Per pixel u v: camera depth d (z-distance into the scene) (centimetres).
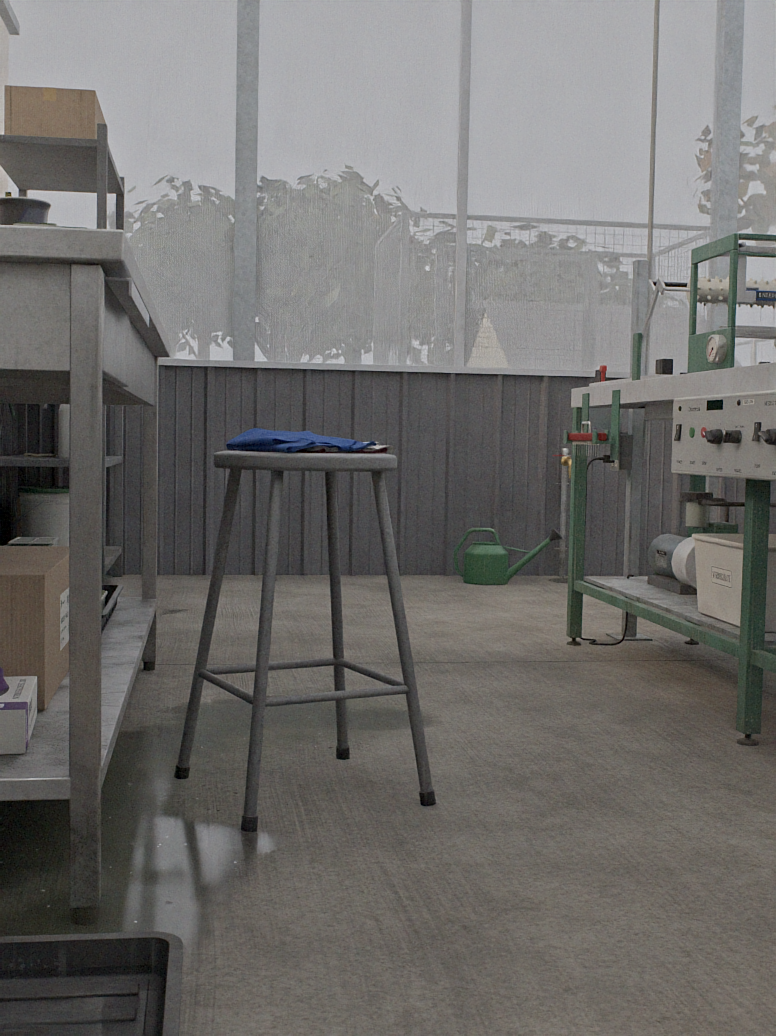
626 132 581.7
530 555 545.9
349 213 565.1
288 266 562.6
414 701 212.6
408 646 212.8
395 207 568.0
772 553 271.6
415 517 576.2
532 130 575.0
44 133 460.0
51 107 459.7
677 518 593.3
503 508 582.2
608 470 588.5
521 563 546.4
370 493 572.1
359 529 572.7
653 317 589.9
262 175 558.1
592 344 586.3
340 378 566.2
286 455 200.8
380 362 571.9
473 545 547.8
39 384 205.8
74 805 156.1
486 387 577.0
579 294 583.7
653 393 314.3
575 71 576.1
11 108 457.6
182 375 555.9
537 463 583.1
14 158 470.1
